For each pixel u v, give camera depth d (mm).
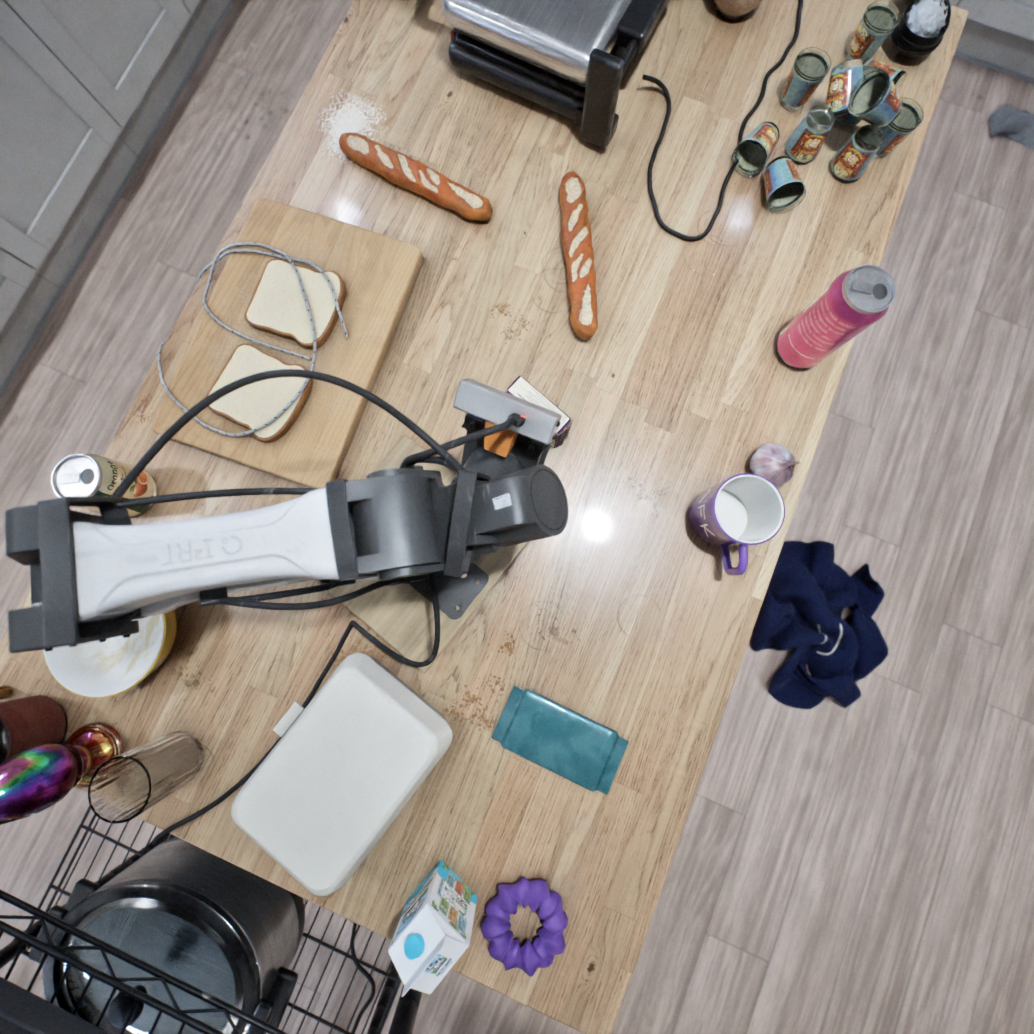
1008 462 1616
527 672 653
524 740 632
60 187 1528
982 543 1579
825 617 1450
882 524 1589
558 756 629
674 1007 1400
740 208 746
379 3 799
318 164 759
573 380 709
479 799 632
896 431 1631
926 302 1694
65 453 1630
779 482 655
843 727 1503
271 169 758
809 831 1463
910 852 1454
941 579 1564
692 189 751
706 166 756
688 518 681
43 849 1463
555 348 716
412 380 710
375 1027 998
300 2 1870
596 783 624
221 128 1796
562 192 727
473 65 743
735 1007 1400
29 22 1319
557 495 416
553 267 734
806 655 1513
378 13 796
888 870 1448
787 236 739
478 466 471
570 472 690
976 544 1579
